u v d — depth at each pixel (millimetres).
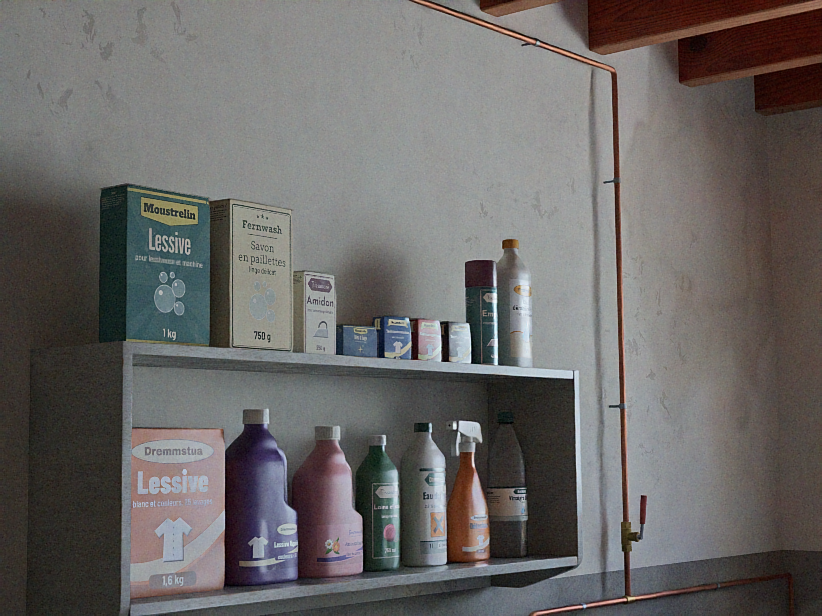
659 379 3622
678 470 3659
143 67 2424
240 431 2530
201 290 2262
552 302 3289
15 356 2191
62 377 2153
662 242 3684
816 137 4083
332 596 2674
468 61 3115
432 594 2892
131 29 2411
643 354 3573
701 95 3898
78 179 2305
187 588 2207
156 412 2391
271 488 2351
